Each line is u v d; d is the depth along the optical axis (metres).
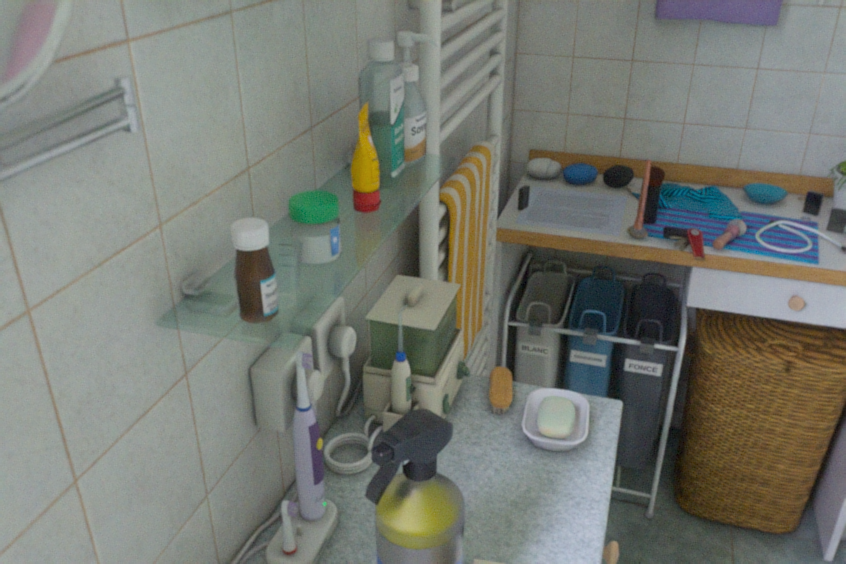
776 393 1.832
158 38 0.610
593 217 1.848
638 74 1.986
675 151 2.046
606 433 1.080
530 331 1.929
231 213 0.756
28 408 0.532
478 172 1.421
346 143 1.012
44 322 0.535
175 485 0.728
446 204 1.257
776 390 1.826
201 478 0.773
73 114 0.482
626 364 1.928
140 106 0.602
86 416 0.591
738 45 1.886
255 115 0.774
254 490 0.894
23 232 0.505
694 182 2.054
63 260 0.544
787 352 1.801
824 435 1.864
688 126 2.007
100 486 0.620
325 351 0.938
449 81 1.170
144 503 0.683
